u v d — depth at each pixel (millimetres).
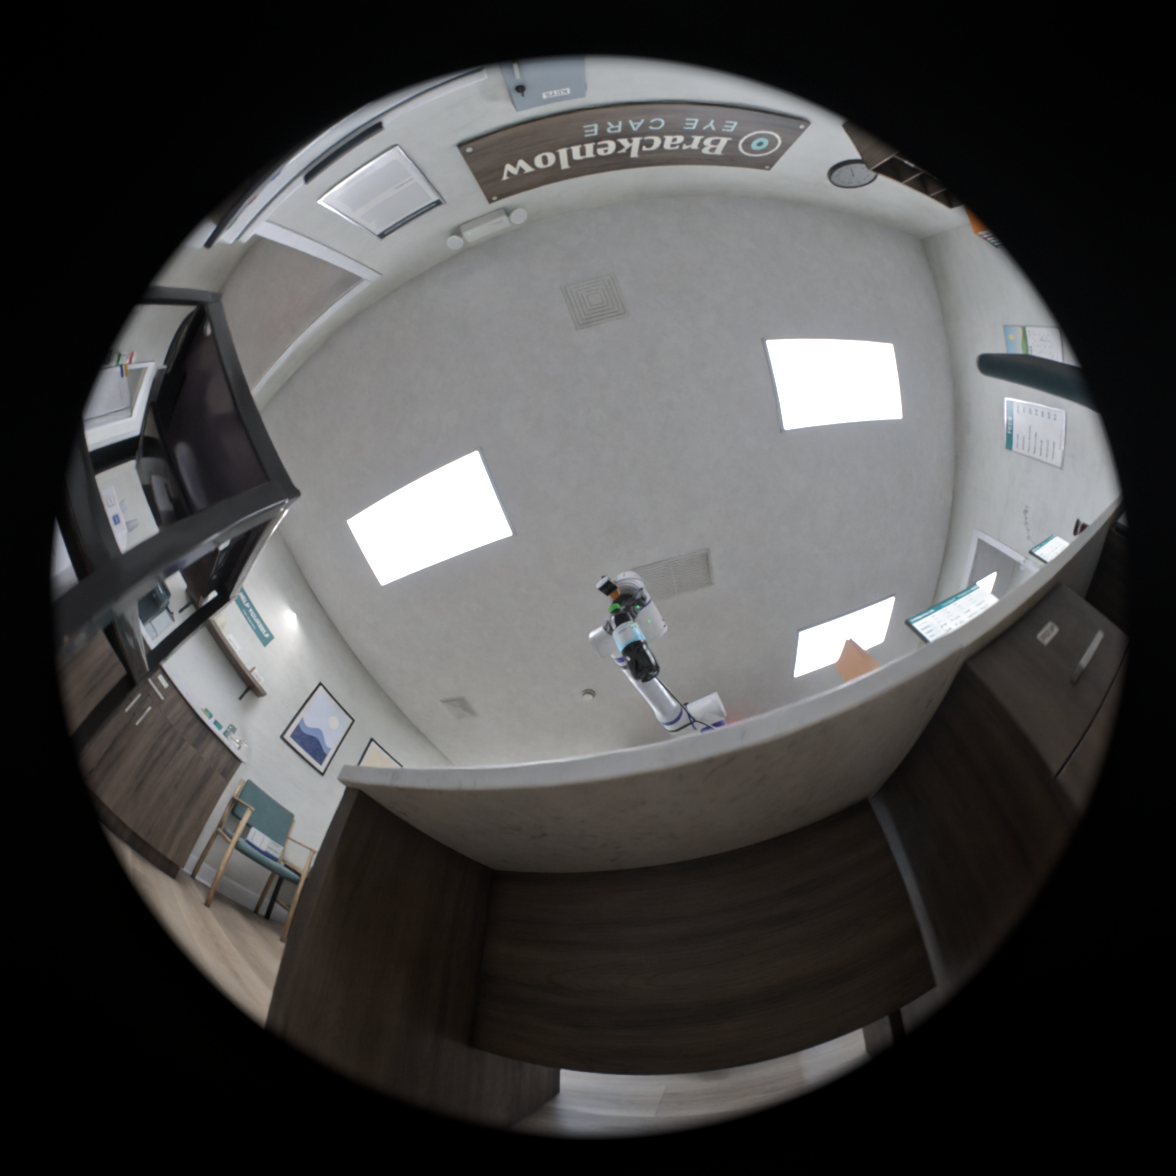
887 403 1327
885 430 1451
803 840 390
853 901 246
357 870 248
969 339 689
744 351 1342
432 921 302
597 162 509
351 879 231
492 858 451
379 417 1520
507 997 253
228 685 1178
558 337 1353
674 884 414
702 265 1077
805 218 731
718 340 1325
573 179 630
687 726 1221
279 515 439
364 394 1429
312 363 1243
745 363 1380
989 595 589
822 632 2312
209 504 411
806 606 2207
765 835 406
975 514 1366
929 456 1472
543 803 289
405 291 1110
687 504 1839
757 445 1629
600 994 252
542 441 1660
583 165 523
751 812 328
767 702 2784
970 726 180
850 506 1773
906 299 855
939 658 200
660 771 251
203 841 531
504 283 1162
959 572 1711
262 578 1645
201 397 269
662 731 2959
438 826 367
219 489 398
